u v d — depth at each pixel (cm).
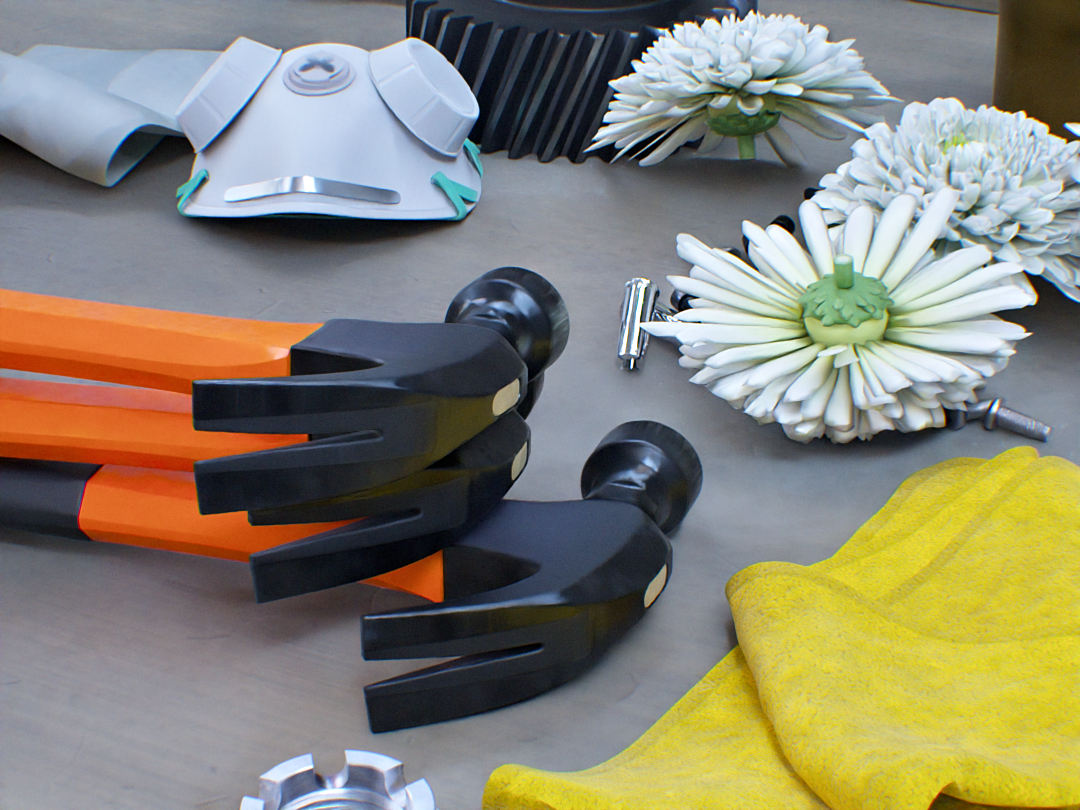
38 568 61.8
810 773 50.5
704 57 78.0
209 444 59.3
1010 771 48.2
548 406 69.8
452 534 57.3
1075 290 72.3
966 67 96.2
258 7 103.5
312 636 58.9
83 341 58.4
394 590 60.8
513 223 81.9
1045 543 59.1
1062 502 60.5
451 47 87.2
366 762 51.2
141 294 76.9
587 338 73.8
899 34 99.8
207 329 58.1
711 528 63.5
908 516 62.9
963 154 73.3
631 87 80.6
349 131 78.8
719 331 66.3
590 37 84.6
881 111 91.5
